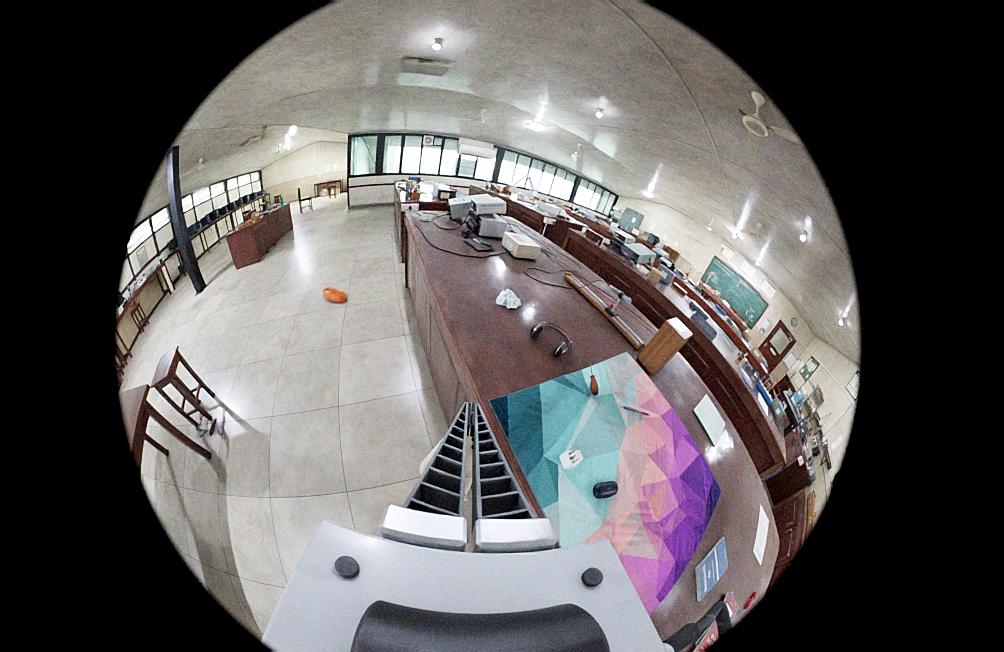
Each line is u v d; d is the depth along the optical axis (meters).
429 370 1.631
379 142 3.899
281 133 2.226
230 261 2.190
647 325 1.073
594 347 0.795
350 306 1.956
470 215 1.534
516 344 0.715
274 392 1.113
